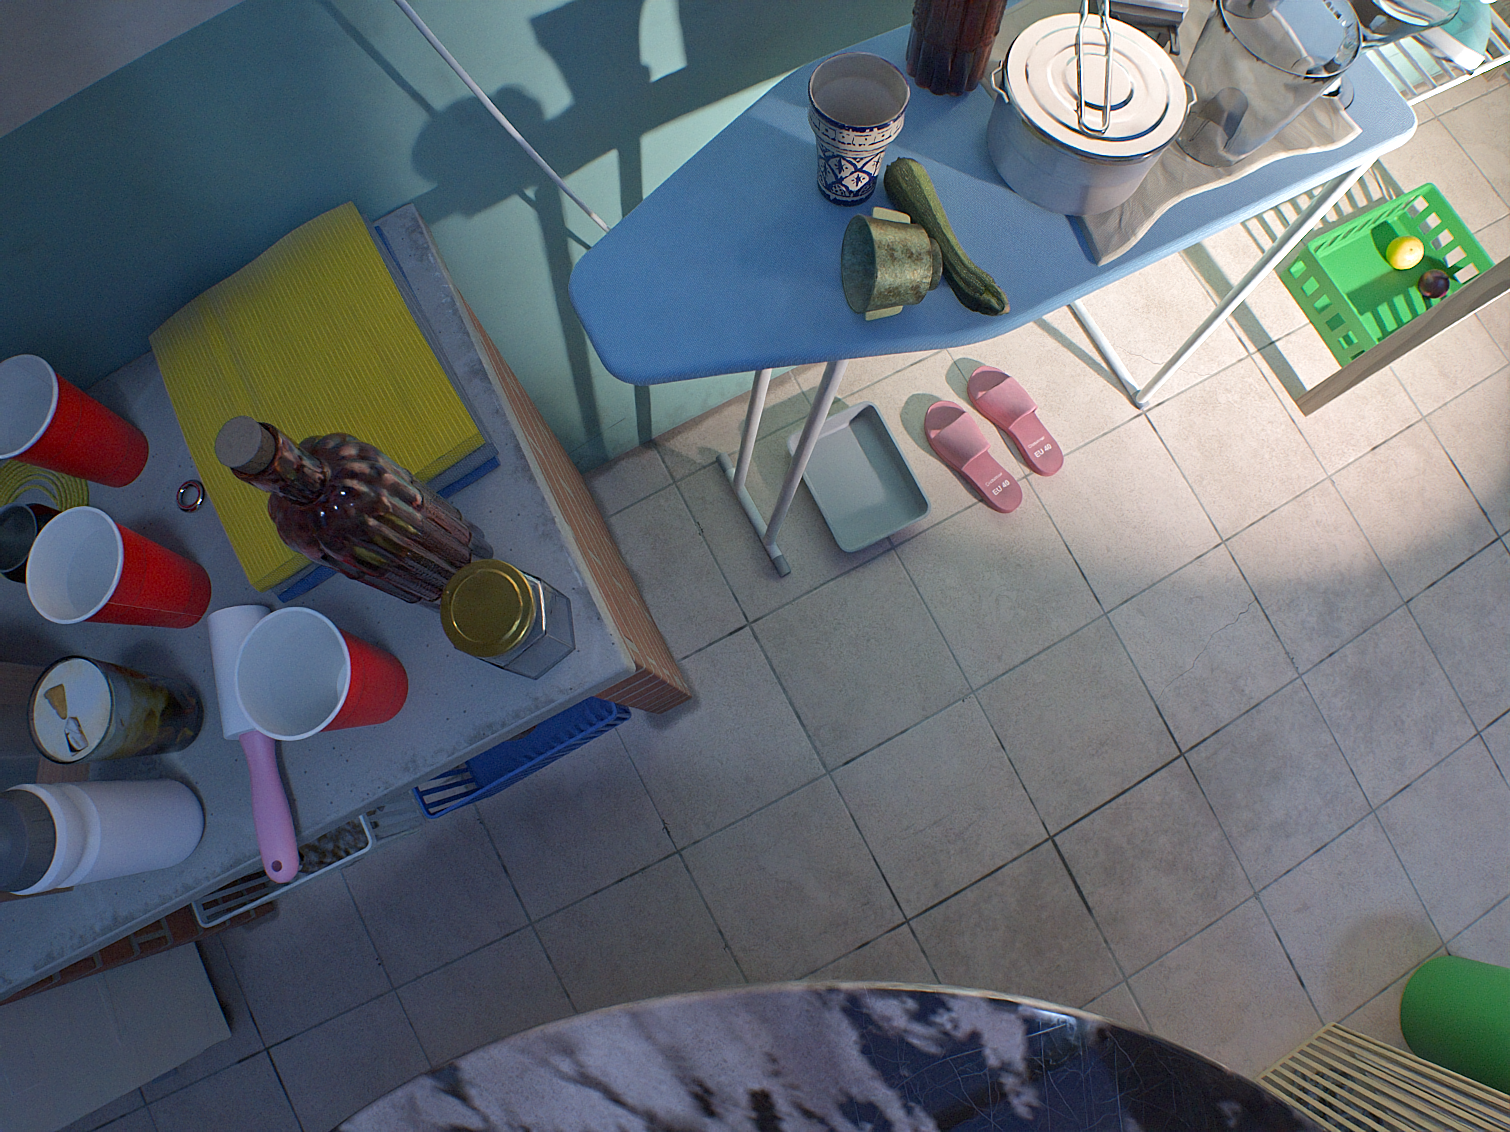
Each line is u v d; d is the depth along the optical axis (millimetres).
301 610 525
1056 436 1550
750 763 1454
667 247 699
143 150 541
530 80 675
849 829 1426
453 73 628
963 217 697
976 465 1520
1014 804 1423
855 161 630
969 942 1380
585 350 1159
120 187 557
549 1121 665
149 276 645
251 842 623
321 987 1397
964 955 1376
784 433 1568
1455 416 1532
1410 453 1520
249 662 531
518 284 942
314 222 655
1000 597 1495
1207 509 1512
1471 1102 970
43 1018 1007
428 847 1442
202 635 658
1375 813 1388
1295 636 1459
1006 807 1423
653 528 1541
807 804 1437
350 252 649
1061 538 1511
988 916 1387
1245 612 1472
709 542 1532
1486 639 1441
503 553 661
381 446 611
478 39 609
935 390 1575
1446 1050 1193
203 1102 1359
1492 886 1350
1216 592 1481
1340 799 1397
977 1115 654
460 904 1421
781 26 751
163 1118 1354
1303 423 1540
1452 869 1360
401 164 689
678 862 1425
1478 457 1513
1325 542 1491
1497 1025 1102
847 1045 671
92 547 589
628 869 1426
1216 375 1565
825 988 682
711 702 1477
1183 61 726
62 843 471
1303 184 699
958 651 1479
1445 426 1529
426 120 659
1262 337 1578
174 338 643
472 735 634
